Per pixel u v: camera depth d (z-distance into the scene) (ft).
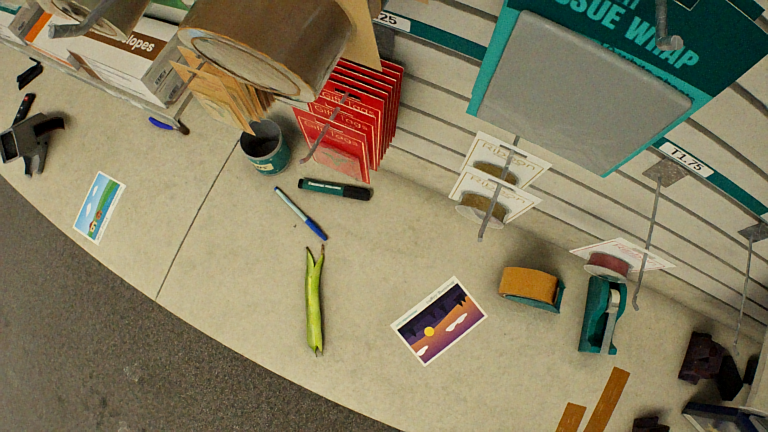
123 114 2.880
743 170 1.138
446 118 1.863
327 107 1.497
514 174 1.650
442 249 2.687
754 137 0.979
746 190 1.212
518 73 0.766
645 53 0.577
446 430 2.377
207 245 2.634
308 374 2.446
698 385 2.451
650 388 2.454
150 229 2.644
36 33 2.147
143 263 2.578
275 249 2.647
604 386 2.463
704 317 2.598
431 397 2.434
